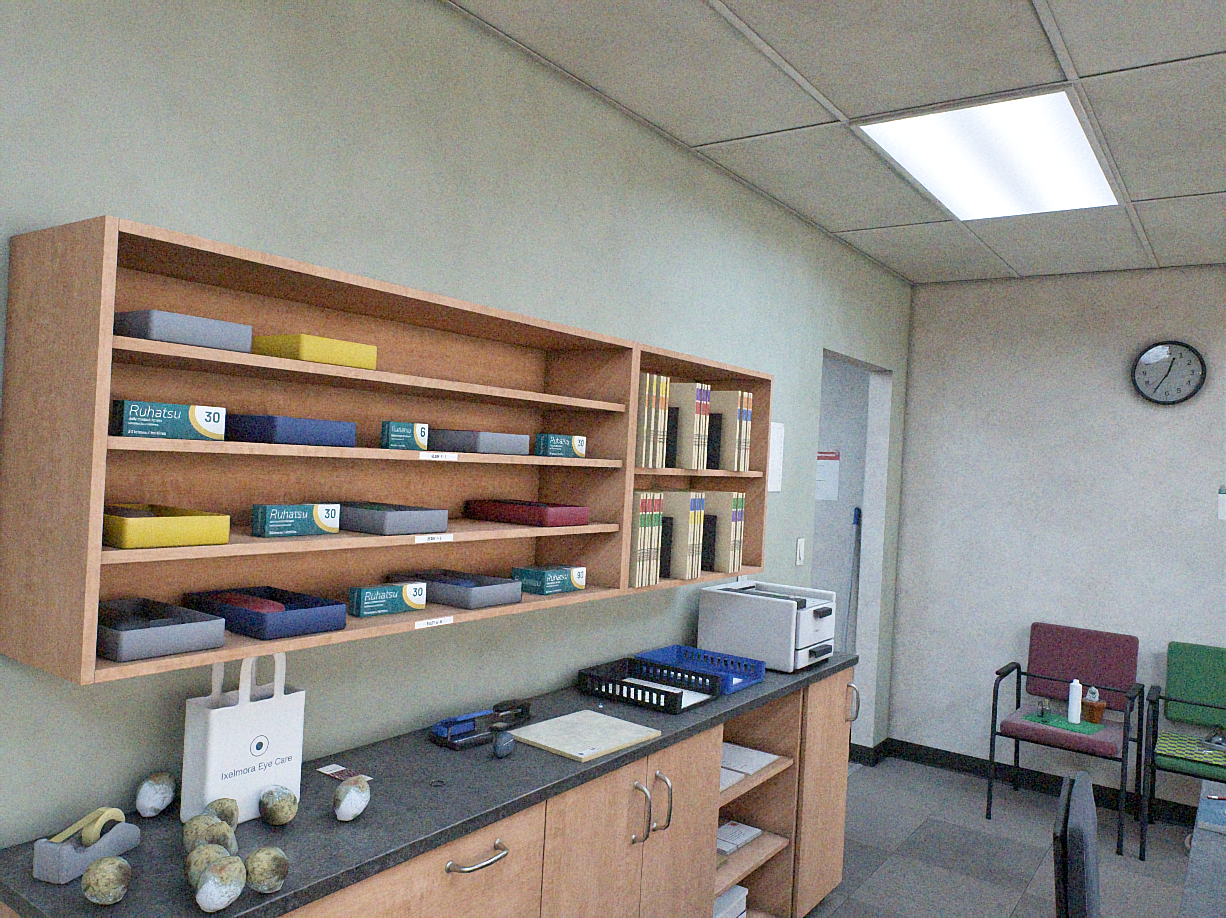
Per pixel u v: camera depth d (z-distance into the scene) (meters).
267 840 1.508
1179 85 2.340
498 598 1.930
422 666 2.147
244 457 1.723
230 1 1.681
